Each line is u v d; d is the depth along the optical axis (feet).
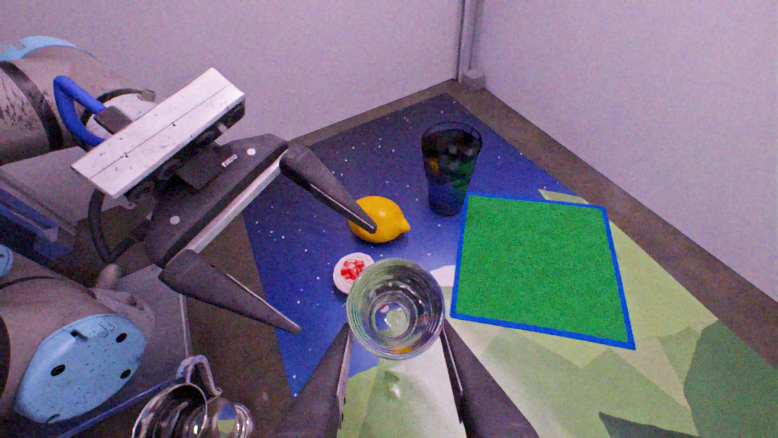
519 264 1.615
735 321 1.386
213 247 1.842
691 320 1.399
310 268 1.705
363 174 2.099
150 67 1.680
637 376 1.288
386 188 2.008
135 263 1.817
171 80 1.765
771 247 1.354
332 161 2.198
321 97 2.259
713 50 1.256
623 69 1.582
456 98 2.531
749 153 1.289
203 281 0.652
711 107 1.336
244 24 1.745
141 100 0.757
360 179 2.073
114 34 1.527
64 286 1.052
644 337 1.373
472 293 1.543
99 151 0.519
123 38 1.552
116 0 1.452
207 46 1.735
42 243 1.807
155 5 1.525
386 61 2.305
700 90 1.345
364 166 2.143
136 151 0.539
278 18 1.801
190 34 1.664
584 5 1.619
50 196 1.879
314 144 2.322
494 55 2.330
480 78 2.498
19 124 0.670
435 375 1.348
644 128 1.610
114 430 1.320
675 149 1.524
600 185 1.893
